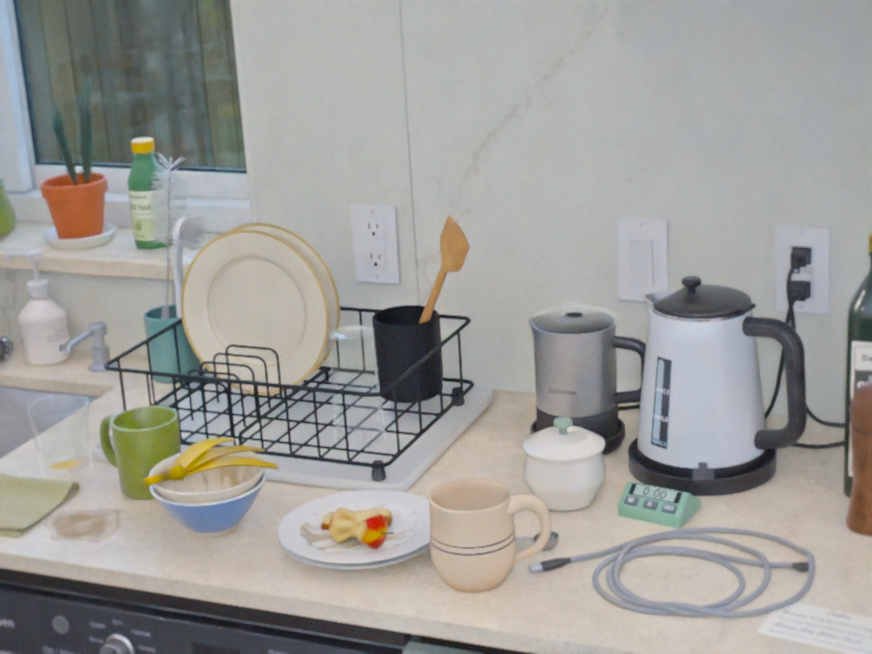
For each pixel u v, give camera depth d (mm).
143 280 2455
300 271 2147
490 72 2126
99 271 2458
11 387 2459
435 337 2139
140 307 2474
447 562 1689
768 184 2028
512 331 2236
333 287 2169
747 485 1901
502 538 1685
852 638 1569
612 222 2126
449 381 2231
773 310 2078
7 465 2111
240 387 2088
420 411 2042
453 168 2191
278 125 2277
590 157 2109
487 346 2259
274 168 2302
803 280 2040
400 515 1862
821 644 1562
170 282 2437
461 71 2141
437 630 1656
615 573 1714
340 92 2222
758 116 2005
